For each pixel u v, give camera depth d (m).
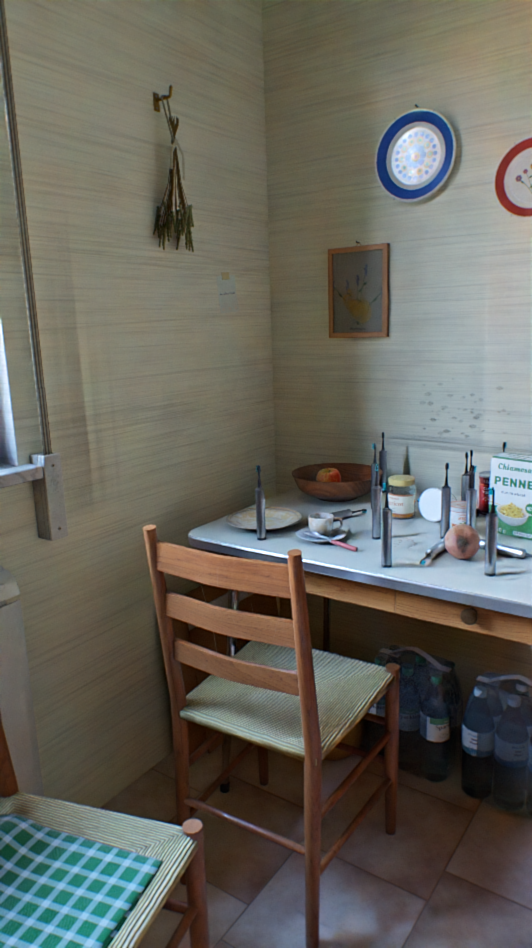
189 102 1.838
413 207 1.910
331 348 2.151
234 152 2.016
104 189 1.630
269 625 1.256
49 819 1.156
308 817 1.332
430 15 1.782
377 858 1.626
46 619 1.618
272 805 1.817
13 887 1.013
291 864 1.617
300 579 1.183
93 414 1.673
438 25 1.776
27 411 1.516
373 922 1.454
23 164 1.445
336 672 1.609
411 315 1.977
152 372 1.827
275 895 1.531
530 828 1.705
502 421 1.888
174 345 1.887
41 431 1.506
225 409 2.106
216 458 2.094
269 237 2.200
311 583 1.583
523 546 1.524
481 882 1.547
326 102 1.995
